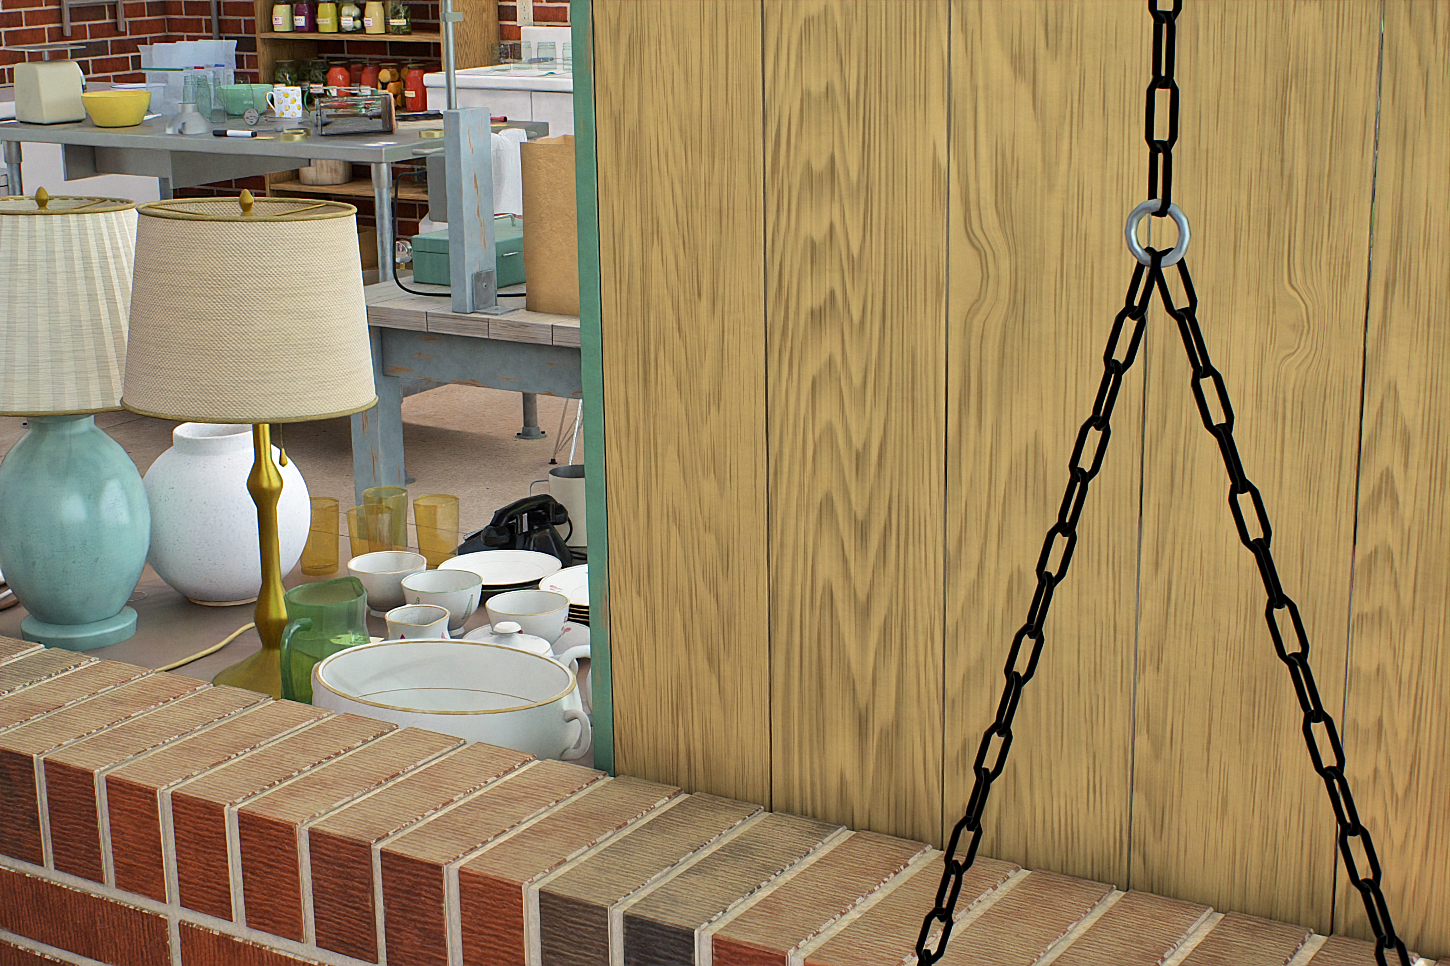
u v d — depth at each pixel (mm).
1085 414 1514
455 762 1804
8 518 2464
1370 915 1208
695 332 1662
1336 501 1436
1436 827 1448
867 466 1611
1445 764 1436
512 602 2487
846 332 1596
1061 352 1513
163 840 1771
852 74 1548
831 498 1633
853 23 1539
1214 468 1474
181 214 2179
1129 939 1485
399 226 9094
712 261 1641
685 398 1680
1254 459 1458
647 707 1763
